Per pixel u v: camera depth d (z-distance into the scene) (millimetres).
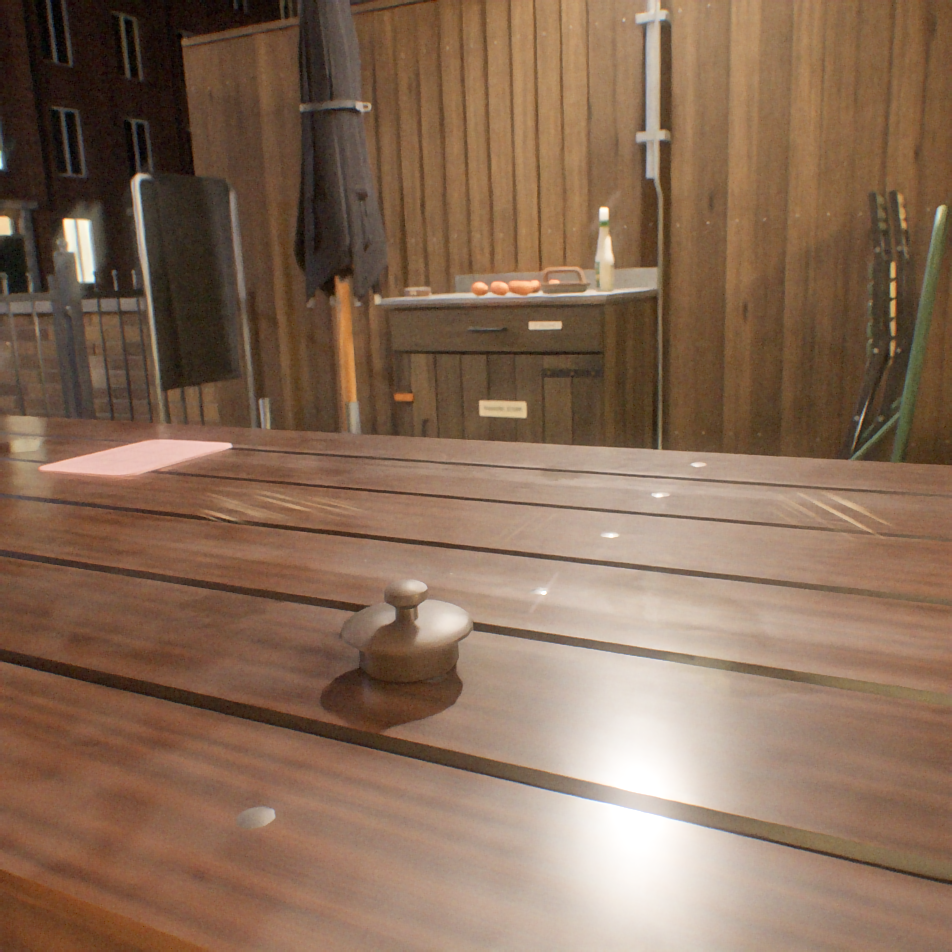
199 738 399
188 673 466
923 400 3053
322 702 429
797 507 734
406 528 716
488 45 3470
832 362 3158
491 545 663
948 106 2852
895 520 688
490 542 671
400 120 3699
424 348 3186
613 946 268
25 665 495
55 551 690
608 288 3036
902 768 355
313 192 3365
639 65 3246
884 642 470
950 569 575
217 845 323
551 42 3365
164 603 570
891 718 393
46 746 397
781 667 446
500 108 3503
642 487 820
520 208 3548
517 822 330
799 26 2988
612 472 884
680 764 364
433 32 3565
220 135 4121
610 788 350
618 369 3053
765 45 3044
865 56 2921
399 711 417
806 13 2973
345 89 3328
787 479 828
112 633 524
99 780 368
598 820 329
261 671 465
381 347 3966
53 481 941
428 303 3125
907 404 2547
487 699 425
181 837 328
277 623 529
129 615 551
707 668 448
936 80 2849
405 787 355
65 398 3685
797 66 3014
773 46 3036
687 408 3419
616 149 3335
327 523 740
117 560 662
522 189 3530
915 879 291
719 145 3178
